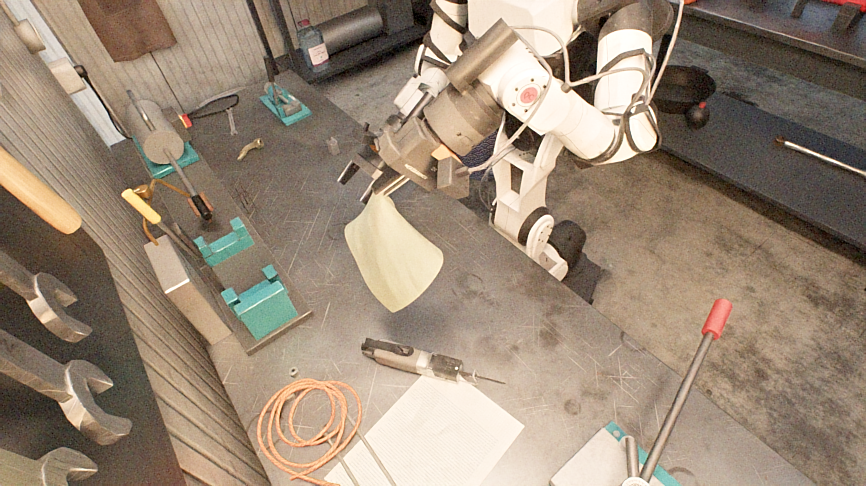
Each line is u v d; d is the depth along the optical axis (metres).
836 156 2.175
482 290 1.032
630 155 0.741
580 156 0.730
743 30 1.754
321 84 3.489
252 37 3.310
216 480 0.623
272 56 3.405
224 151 1.487
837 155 2.179
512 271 1.059
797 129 2.332
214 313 0.953
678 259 2.108
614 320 1.932
